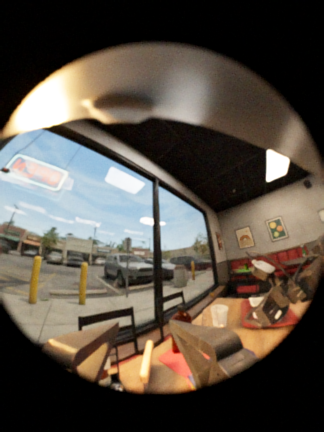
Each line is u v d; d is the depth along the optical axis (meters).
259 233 2.429
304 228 1.474
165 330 0.731
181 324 0.070
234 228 3.068
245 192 2.490
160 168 1.806
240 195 2.640
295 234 1.643
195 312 1.029
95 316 0.453
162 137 1.328
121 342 0.447
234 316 0.441
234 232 3.037
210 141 1.338
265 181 1.997
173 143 1.416
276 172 1.658
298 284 0.097
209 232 2.581
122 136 1.278
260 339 0.202
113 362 0.347
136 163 1.383
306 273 0.089
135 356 0.414
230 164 1.703
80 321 0.377
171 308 0.837
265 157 1.416
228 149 1.421
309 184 1.388
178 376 0.152
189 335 0.051
